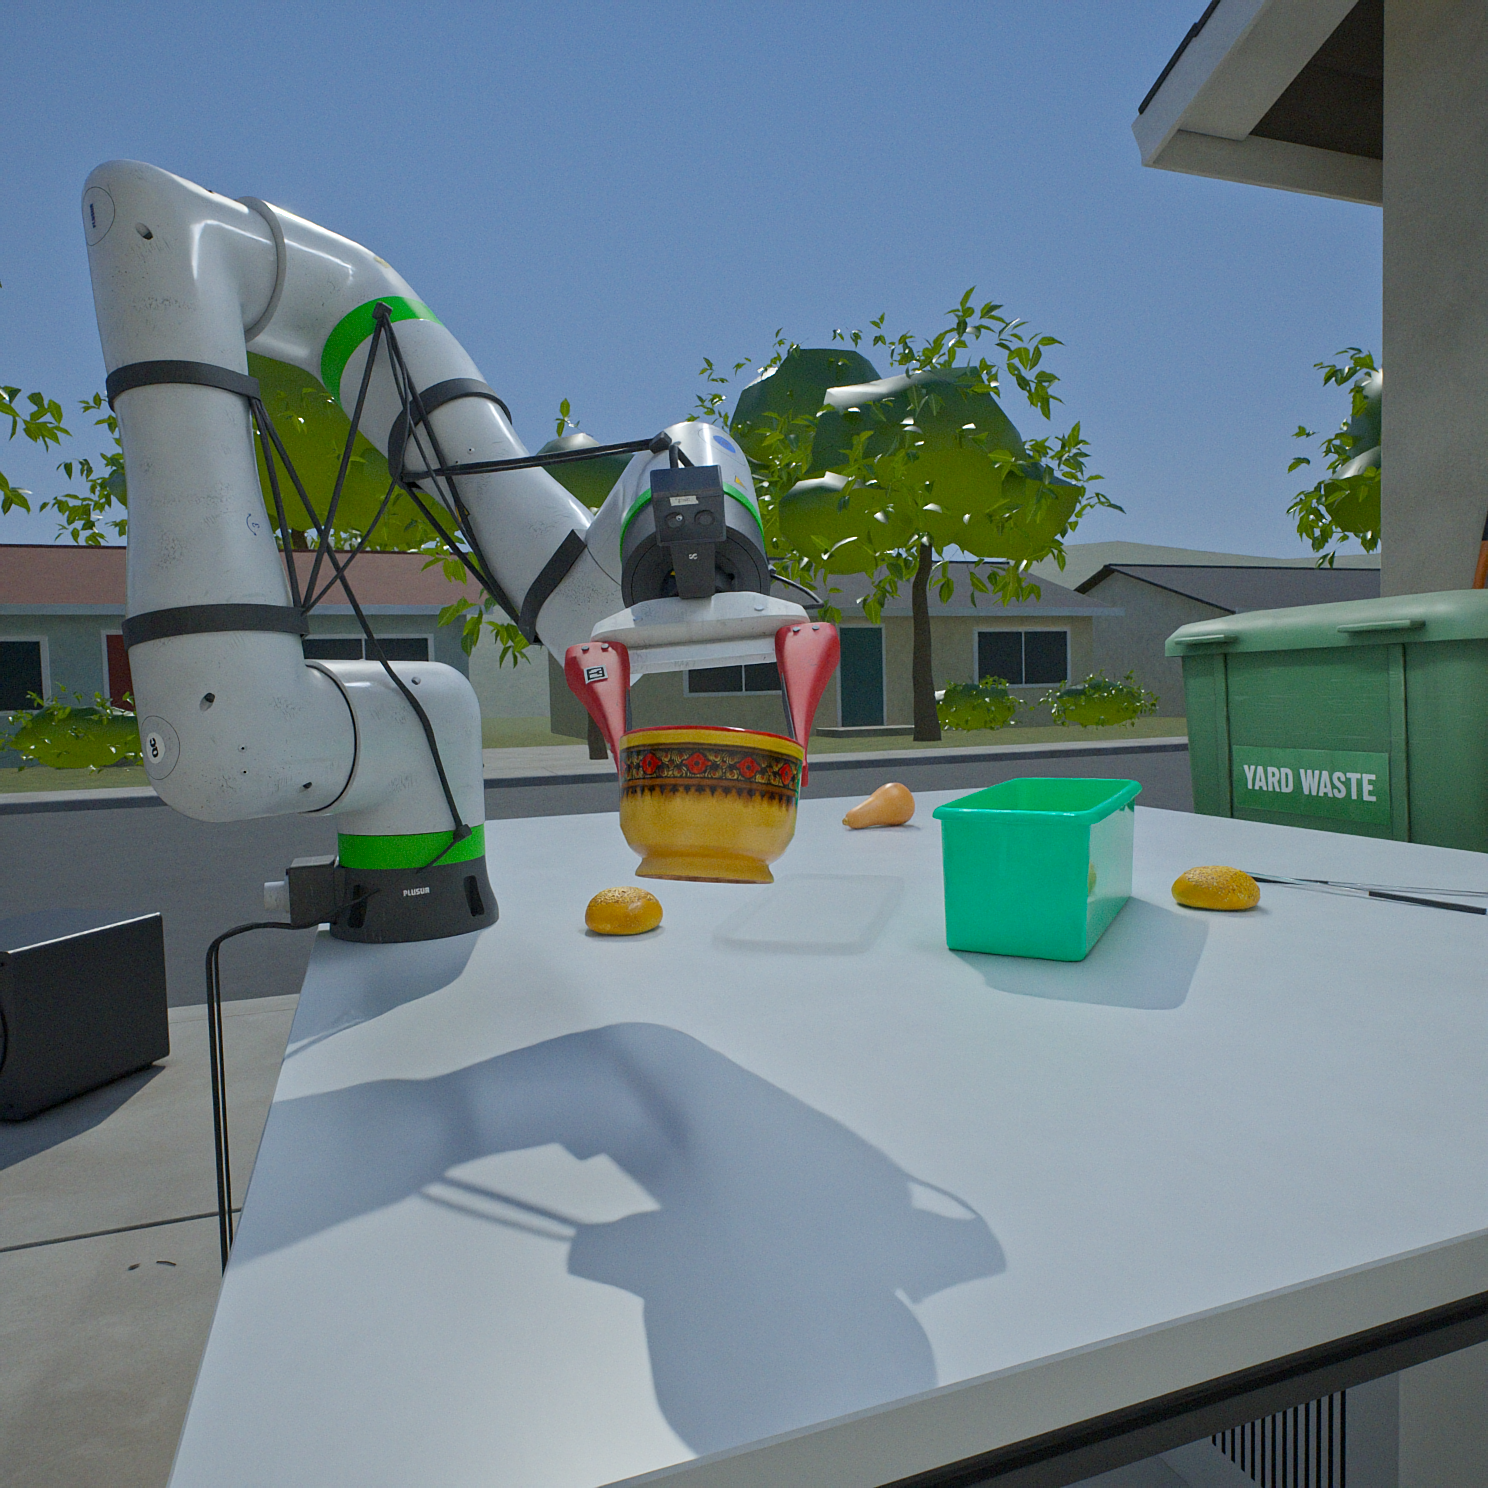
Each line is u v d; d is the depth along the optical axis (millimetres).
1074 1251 383
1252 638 1722
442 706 923
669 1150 478
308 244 870
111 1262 1693
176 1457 291
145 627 752
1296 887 1039
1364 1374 385
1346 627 1517
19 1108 2250
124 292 765
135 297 765
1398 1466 689
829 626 609
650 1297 361
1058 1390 325
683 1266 380
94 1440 1282
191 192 794
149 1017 2572
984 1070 567
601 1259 387
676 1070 579
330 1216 424
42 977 2299
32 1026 2275
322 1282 376
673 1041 628
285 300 859
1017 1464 337
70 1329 1513
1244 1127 486
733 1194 434
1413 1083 533
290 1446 293
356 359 888
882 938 873
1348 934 844
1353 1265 370
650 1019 671
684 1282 370
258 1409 309
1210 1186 430
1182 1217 406
